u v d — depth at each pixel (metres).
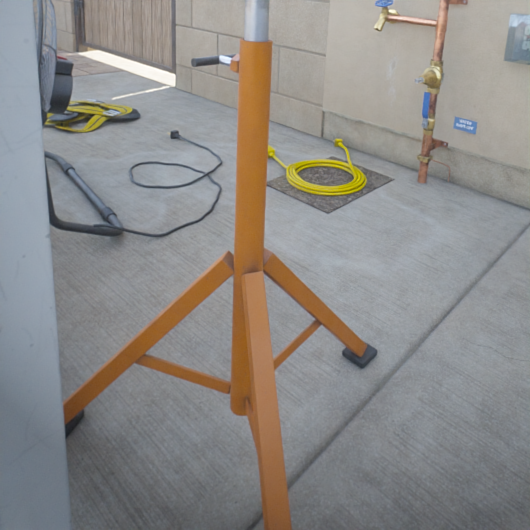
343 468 0.637
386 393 0.758
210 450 0.648
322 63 1.870
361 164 1.677
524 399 0.766
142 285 0.967
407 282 1.040
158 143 1.730
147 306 0.909
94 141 1.703
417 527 0.575
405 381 0.783
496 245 1.216
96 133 1.782
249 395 0.586
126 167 1.510
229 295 0.957
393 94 1.682
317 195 1.408
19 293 0.165
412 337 0.881
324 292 0.987
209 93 2.352
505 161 1.462
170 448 0.646
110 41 2.999
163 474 0.613
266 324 0.512
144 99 2.266
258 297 0.522
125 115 2.013
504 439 0.695
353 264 1.091
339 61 1.814
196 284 0.564
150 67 2.960
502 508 0.603
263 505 0.455
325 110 1.890
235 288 0.554
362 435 0.685
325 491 0.607
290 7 1.933
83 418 0.679
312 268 1.064
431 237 1.231
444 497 0.611
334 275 1.045
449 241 1.219
